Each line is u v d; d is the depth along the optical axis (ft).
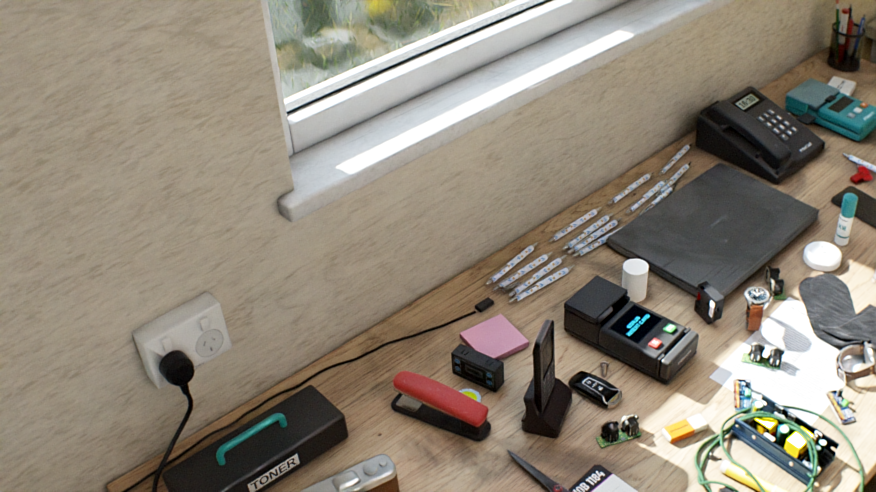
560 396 4.183
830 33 7.126
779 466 3.814
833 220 5.193
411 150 4.382
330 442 4.108
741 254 4.894
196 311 3.942
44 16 3.031
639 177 5.697
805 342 4.418
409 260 4.864
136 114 3.453
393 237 4.707
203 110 3.649
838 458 3.815
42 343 3.588
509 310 4.809
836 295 4.651
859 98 6.324
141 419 4.109
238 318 4.248
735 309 4.664
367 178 4.272
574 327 4.555
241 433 3.927
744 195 5.328
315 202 4.125
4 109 3.077
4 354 3.484
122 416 4.027
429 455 4.074
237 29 3.589
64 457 3.896
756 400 3.991
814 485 3.716
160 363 3.889
